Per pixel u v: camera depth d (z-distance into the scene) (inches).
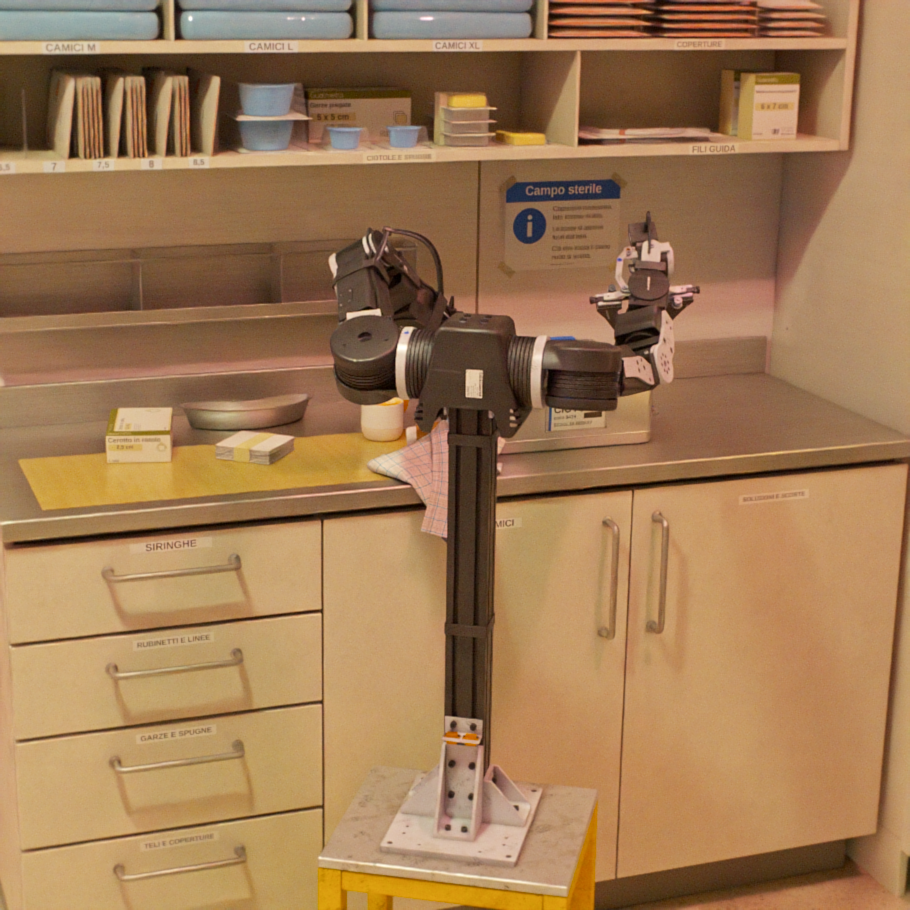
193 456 121.73
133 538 111.24
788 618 129.73
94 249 127.44
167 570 111.14
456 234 136.51
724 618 127.83
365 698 119.67
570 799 111.38
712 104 140.48
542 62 130.56
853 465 135.42
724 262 145.03
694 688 128.52
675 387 142.75
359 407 135.15
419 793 107.79
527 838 106.47
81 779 114.22
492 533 103.89
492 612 105.82
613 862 130.07
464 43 121.74
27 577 109.56
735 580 127.31
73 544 110.02
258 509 113.05
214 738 116.65
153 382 130.79
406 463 117.57
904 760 135.06
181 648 114.23
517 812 106.88
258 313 129.43
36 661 111.16
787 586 128.97
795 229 143.45
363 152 121.63
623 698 126.94
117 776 115.02
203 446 124.13
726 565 126.72
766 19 132.35
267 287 132.35
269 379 133.76
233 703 116.47
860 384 136.52
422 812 108.08
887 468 129.27
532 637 122.84
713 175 142.65
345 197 132.76
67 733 113.82
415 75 131.67
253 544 114.06
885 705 134.85
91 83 115.21
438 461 118.16
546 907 101.64
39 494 113.01
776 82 131.97
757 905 136.14
